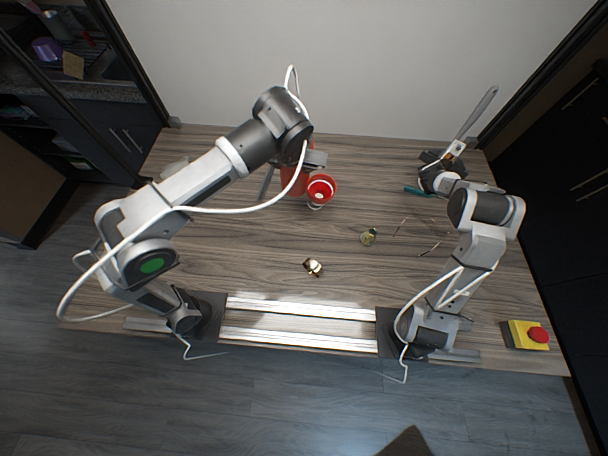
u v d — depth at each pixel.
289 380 1.329
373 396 1.298
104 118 1.241
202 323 0.581
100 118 1.244
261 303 0.639
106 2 0.656
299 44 0.710
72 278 1.587
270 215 0.806
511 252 0.751
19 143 1.520
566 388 1.326
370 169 0.908
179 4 0.648
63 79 1.118
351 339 0.600
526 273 0.719
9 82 1.109
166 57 0.778
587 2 0.576
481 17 0.618
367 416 1.256
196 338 0.588
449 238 0.772
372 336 0.631
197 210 0.256
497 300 0.680
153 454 1.176
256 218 0.800
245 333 0.609
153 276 0.287
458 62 0.717
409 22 0.640
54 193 1.779
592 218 1.256
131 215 0.256
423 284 0.699
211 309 0.615
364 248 0.752
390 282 0.701
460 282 0.398
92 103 1.163
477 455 1.188
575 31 0.616
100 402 1.272
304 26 0.669
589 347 1.221
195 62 0.784
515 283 0.704
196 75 0.824
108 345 1.401
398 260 0.734
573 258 1.328
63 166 1.796
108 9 0.664
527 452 1.195
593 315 1.216
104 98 1.097
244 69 0.791
